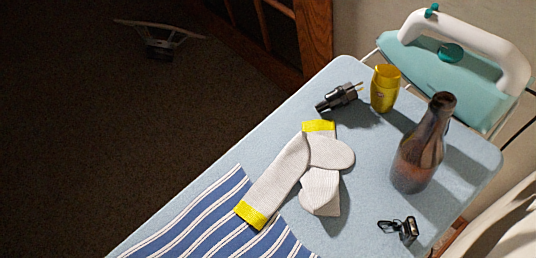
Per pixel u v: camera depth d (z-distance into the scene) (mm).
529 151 806
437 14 567
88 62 2141
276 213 576
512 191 882
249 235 566
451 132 595
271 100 1775
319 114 656
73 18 2376
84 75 2092
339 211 553
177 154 1713
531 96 704
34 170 1813
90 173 1745
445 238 1328
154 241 588
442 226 526
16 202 1736
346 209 561
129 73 2037
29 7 2509
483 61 586
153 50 1889
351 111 648
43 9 2476
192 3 1952
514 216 589
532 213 495
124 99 1946
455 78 586
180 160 1694
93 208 1647
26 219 1680
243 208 586
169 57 1931
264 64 1729
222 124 1755
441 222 528
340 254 530
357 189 574
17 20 2455
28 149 1887
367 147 607
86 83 2056
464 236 1034
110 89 2001
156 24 1729
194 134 1754
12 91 2125
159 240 587
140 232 601
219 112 1794
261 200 587
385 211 549
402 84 990
